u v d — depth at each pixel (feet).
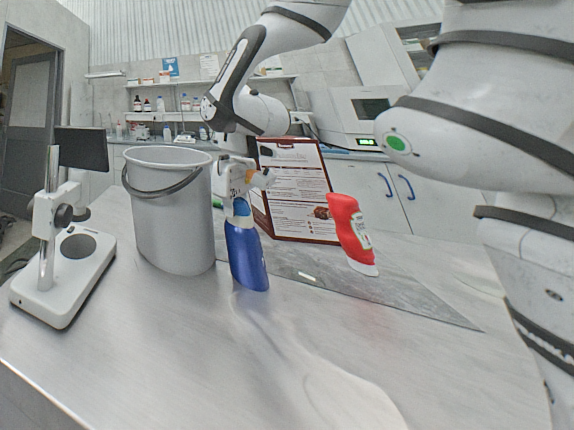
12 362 0.982
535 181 0.698
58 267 1.447
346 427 0.772
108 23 10.848
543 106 0.689
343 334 1.088
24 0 6.890
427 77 0.941
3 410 1.042
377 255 1.657
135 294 1.335
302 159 1.995
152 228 1.611
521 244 0.748
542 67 0.697
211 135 6.909
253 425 0.779
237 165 1.553
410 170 0.892
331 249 1.732
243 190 1.567
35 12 7.328
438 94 0.864
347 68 6.296
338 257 1.639
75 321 1.169
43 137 7.821
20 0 6.716
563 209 0.752
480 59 0.796
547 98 0.687
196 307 1.244
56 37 8.322
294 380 0.905
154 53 9.249
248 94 1.468
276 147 2.065
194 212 1.563
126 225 2.128
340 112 5.084
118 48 10.135
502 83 0.749
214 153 5.665
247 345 1.042
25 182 7.721
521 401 0.836
